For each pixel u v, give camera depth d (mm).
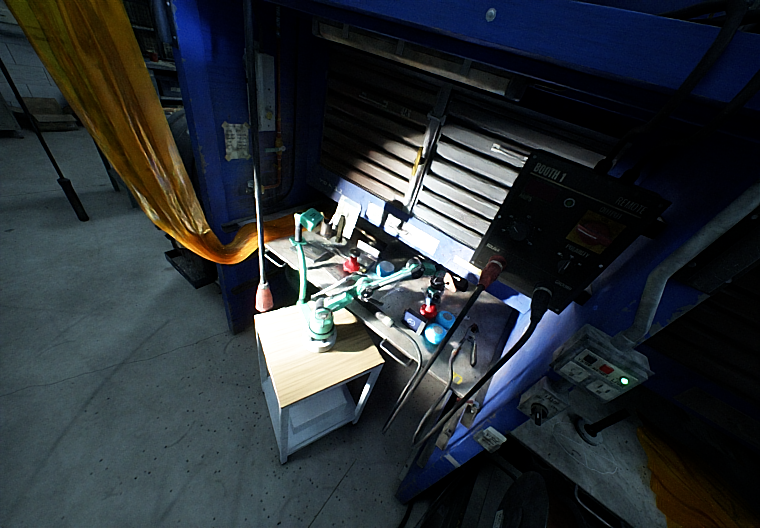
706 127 310
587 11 335
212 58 931
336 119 1296
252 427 1444
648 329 416
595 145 802
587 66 355
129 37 3431
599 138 785
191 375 1566
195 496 1191
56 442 1212
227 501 1204
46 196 2397
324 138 1397
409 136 1122
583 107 771
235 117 1093
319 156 1457
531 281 654
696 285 362
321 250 1334
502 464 1038
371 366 1118
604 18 330
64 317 1637
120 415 1343
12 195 2303
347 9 589
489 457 1046
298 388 975
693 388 896
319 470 1373
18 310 1602
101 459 1206
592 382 469
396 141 1172
